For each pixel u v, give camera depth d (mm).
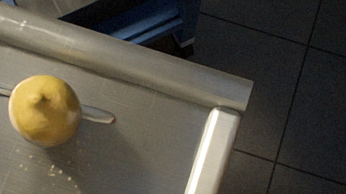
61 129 507
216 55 1543
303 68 1545
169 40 1549
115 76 583
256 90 1522
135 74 568
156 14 1327
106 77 586
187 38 1438
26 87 502
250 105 1510
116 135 570
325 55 1558
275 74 1537
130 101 580
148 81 569
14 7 581
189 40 1453
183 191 558
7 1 1318
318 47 1563
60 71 585
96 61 569
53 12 1207
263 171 1465
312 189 1459
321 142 1493
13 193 551
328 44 1567
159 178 561
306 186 1460
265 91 1523
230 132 554
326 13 1591
